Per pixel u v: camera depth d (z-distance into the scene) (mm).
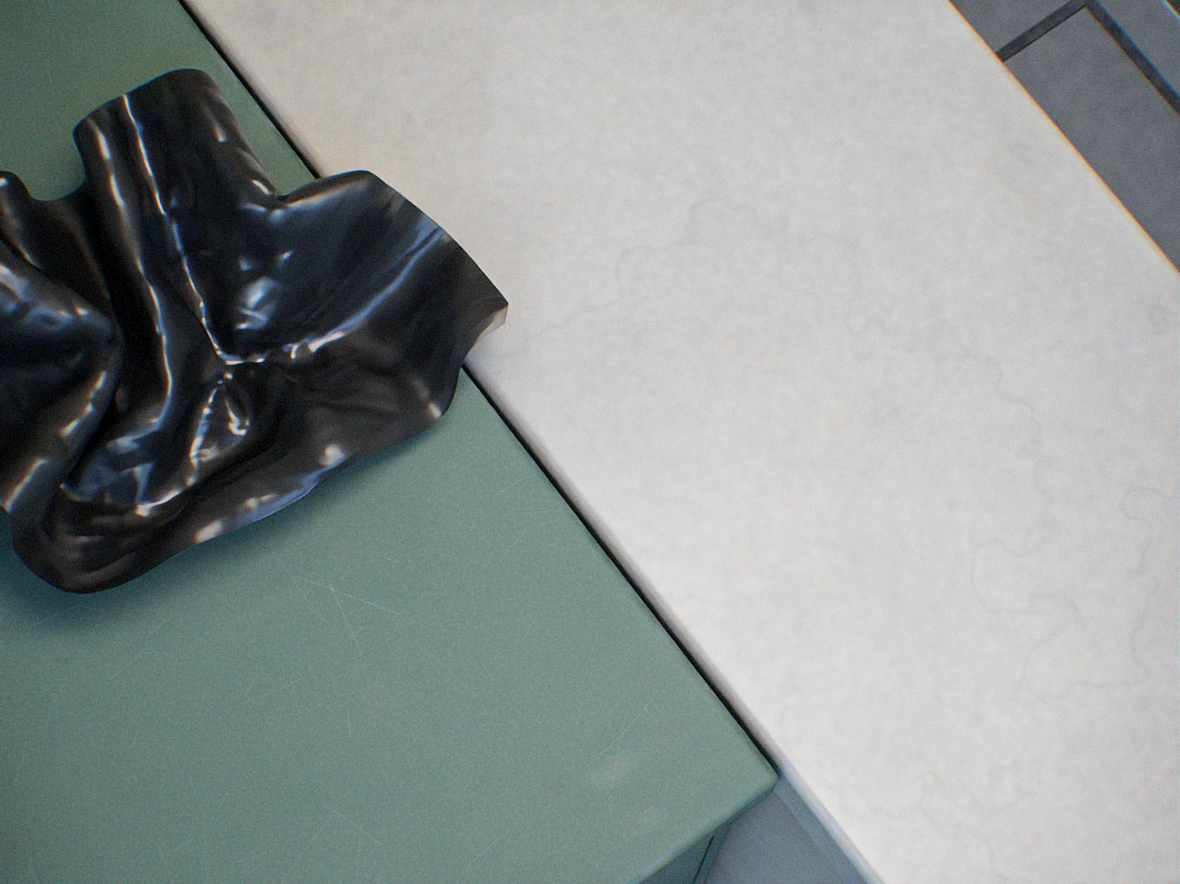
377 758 855
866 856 855
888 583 878
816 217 911
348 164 912
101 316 845
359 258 874
